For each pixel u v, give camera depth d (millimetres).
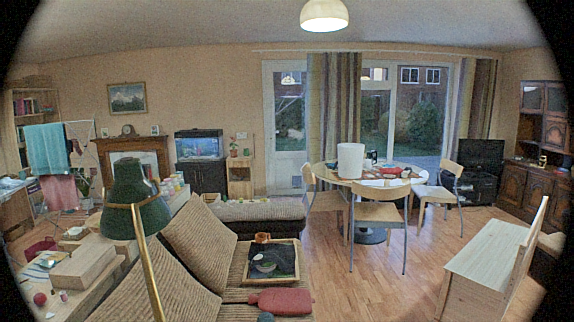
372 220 2174
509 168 3124
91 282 971
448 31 2777
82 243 1212
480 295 1329
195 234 1382
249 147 3779
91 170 2467
